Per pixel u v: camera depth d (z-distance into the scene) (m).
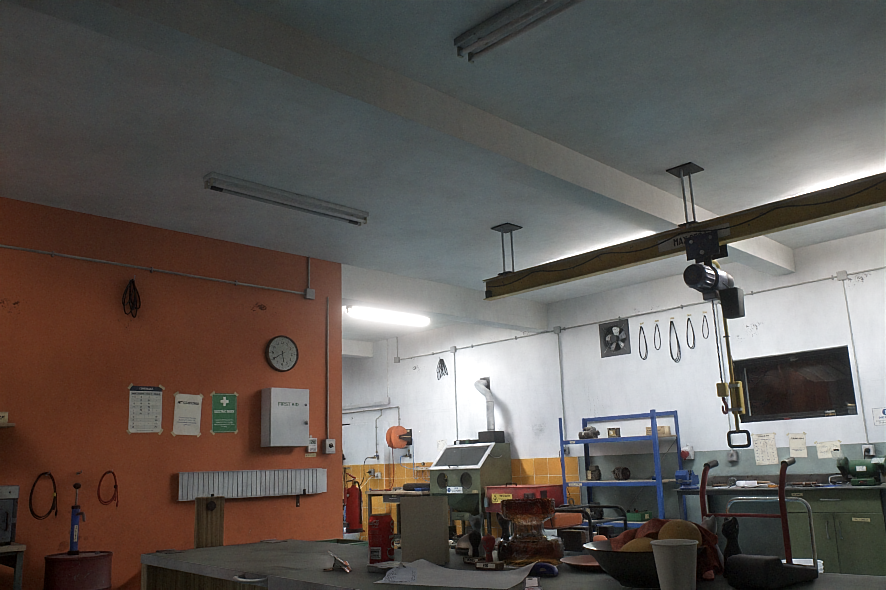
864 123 4.184
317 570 1.716
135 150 4.222
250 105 3.754
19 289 4.806
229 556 2.128
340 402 6.450
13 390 4.670
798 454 6.495
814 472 6.377
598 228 5.979
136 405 5.206
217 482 5.467
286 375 6.120
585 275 5.225
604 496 7.870
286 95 3.223
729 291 4.410
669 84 3.686
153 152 4.259
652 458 7.525
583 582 1.420
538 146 4.197
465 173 4.748
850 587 1.232
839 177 5.017
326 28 3.116
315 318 6.431
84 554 4.561
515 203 5.333
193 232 5.719
